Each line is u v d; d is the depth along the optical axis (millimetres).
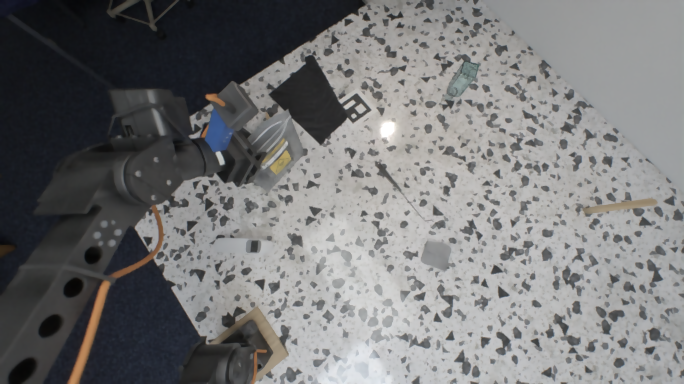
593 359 570
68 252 185
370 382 558
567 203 640
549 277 604
